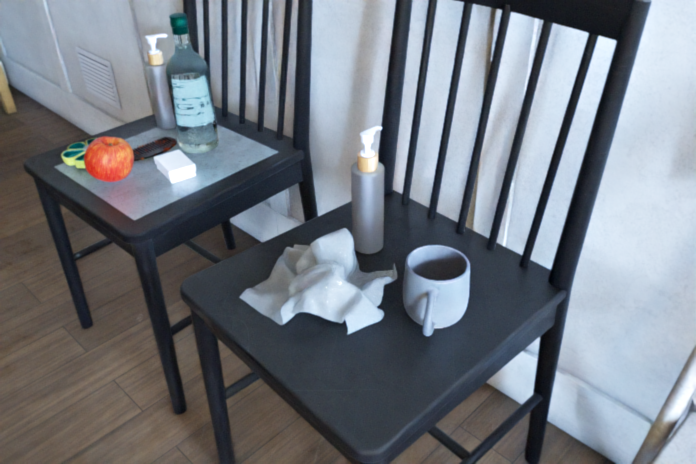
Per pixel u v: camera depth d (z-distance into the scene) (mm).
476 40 1045
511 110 1040
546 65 974
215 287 946
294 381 790
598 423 1191
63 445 1265
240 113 1409
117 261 1769
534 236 940
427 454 1229
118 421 1311
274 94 1489
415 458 1222
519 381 1298
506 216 1142
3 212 1996
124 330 1537
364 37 1222
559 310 950
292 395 777
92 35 2091
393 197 1146
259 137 1362
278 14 1375
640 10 738
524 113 901
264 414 1317
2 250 1825
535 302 902
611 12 763
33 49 2539
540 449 1179
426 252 880
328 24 1277
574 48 931
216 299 923
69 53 2293
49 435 1286
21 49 2640
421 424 748
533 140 1048
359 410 750
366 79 1266
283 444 1255
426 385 780
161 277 1705
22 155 2318
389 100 1071
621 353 1101
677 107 862
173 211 1124
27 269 1748
